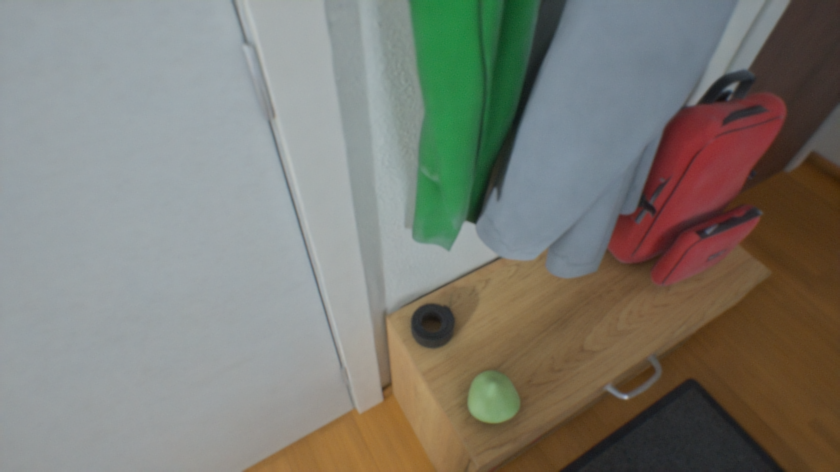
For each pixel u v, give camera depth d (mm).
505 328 975
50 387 653
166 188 533
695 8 486
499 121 643
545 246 774
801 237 1738
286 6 444
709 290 1044
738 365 1421
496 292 1029
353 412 1311
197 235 603
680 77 540
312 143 572
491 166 721
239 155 553
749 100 849
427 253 929
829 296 1581
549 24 567
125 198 515
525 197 692
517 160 659
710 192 892
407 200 777
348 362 1045
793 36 1107
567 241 789
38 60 389
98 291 583
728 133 802
